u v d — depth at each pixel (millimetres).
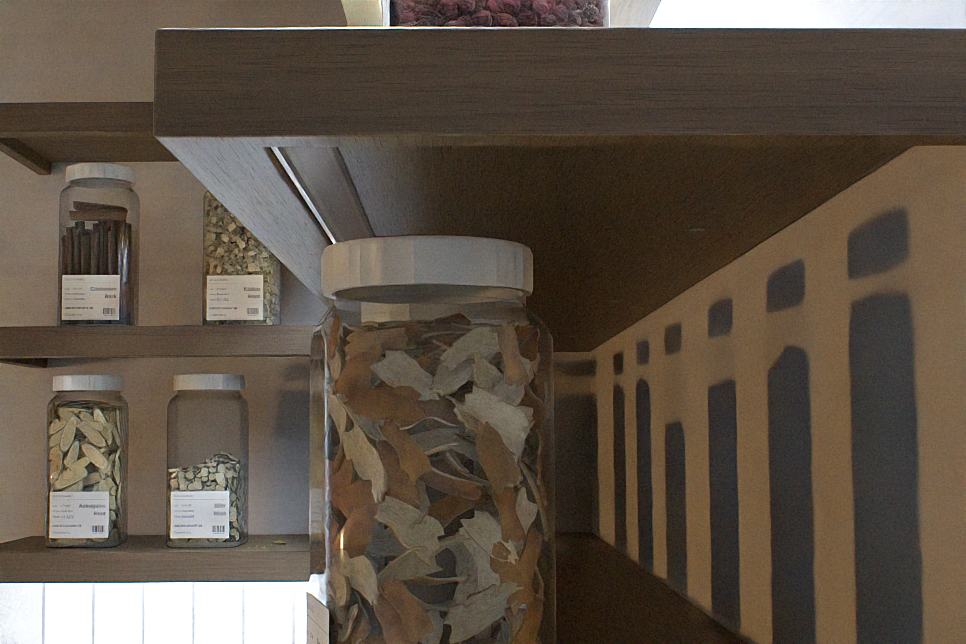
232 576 1622
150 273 1931
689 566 1108
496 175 614
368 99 448
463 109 448
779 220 749
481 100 448
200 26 1962
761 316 841
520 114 448
